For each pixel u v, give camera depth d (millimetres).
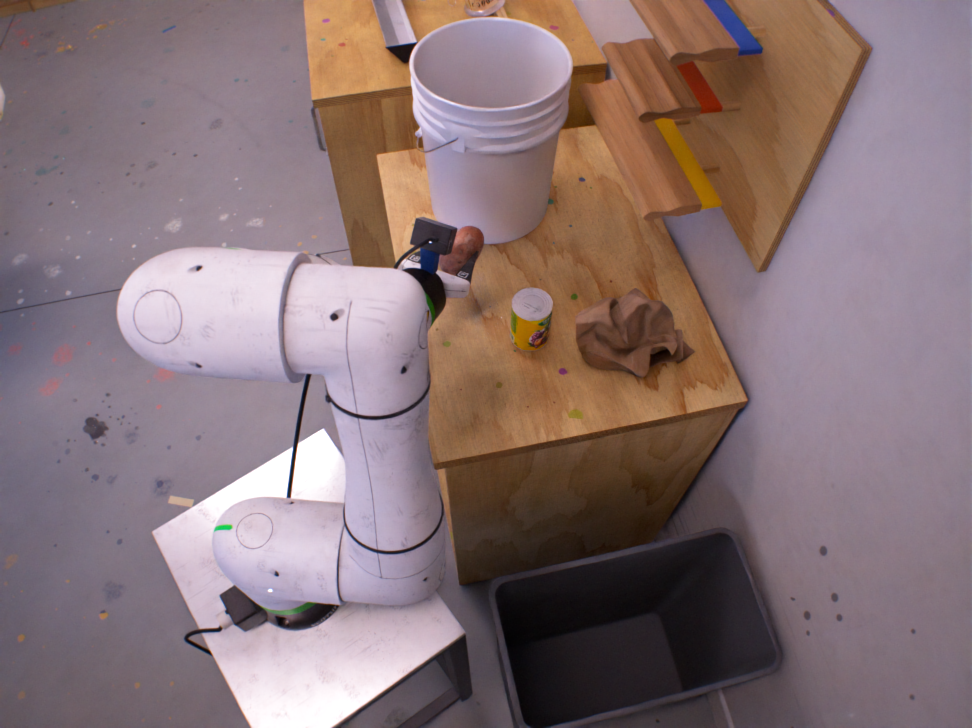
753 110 1082
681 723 1717
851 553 1048
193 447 2138
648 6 980
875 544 983
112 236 2630
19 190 2784
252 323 595
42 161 2885
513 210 1411
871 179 865
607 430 1255
